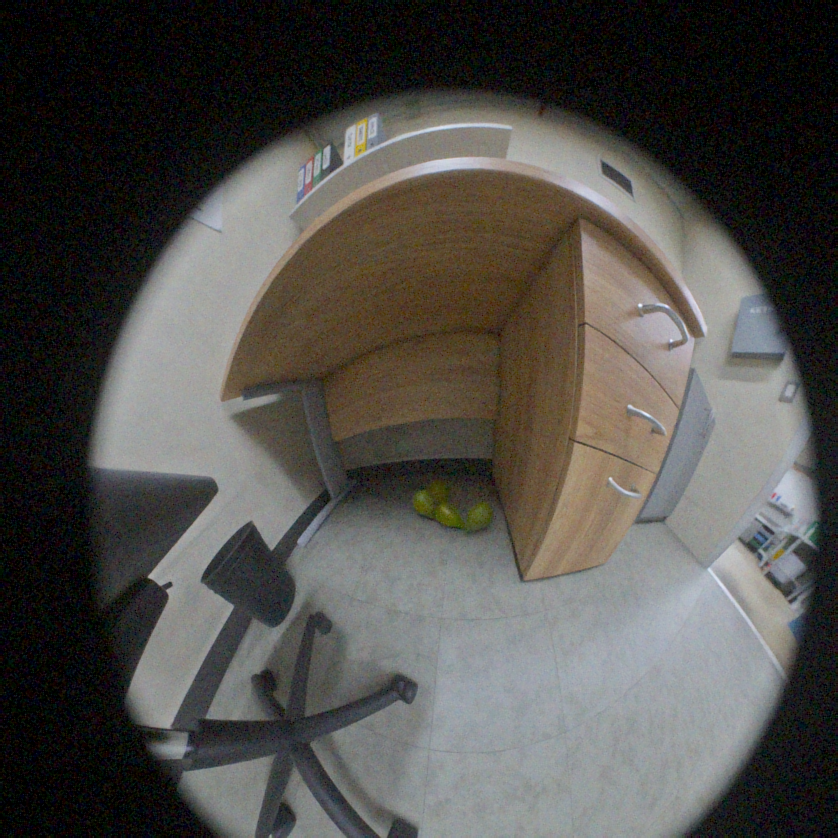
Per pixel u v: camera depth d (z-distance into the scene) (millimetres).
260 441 237
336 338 214
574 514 232
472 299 186
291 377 244
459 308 229
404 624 317
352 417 597
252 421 174
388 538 552
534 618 303
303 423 471
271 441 296
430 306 213
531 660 223
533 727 103
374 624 306
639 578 249
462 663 245
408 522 619
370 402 562
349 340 261
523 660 228
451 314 261
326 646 222
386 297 142
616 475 169
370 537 556
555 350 136
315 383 407
